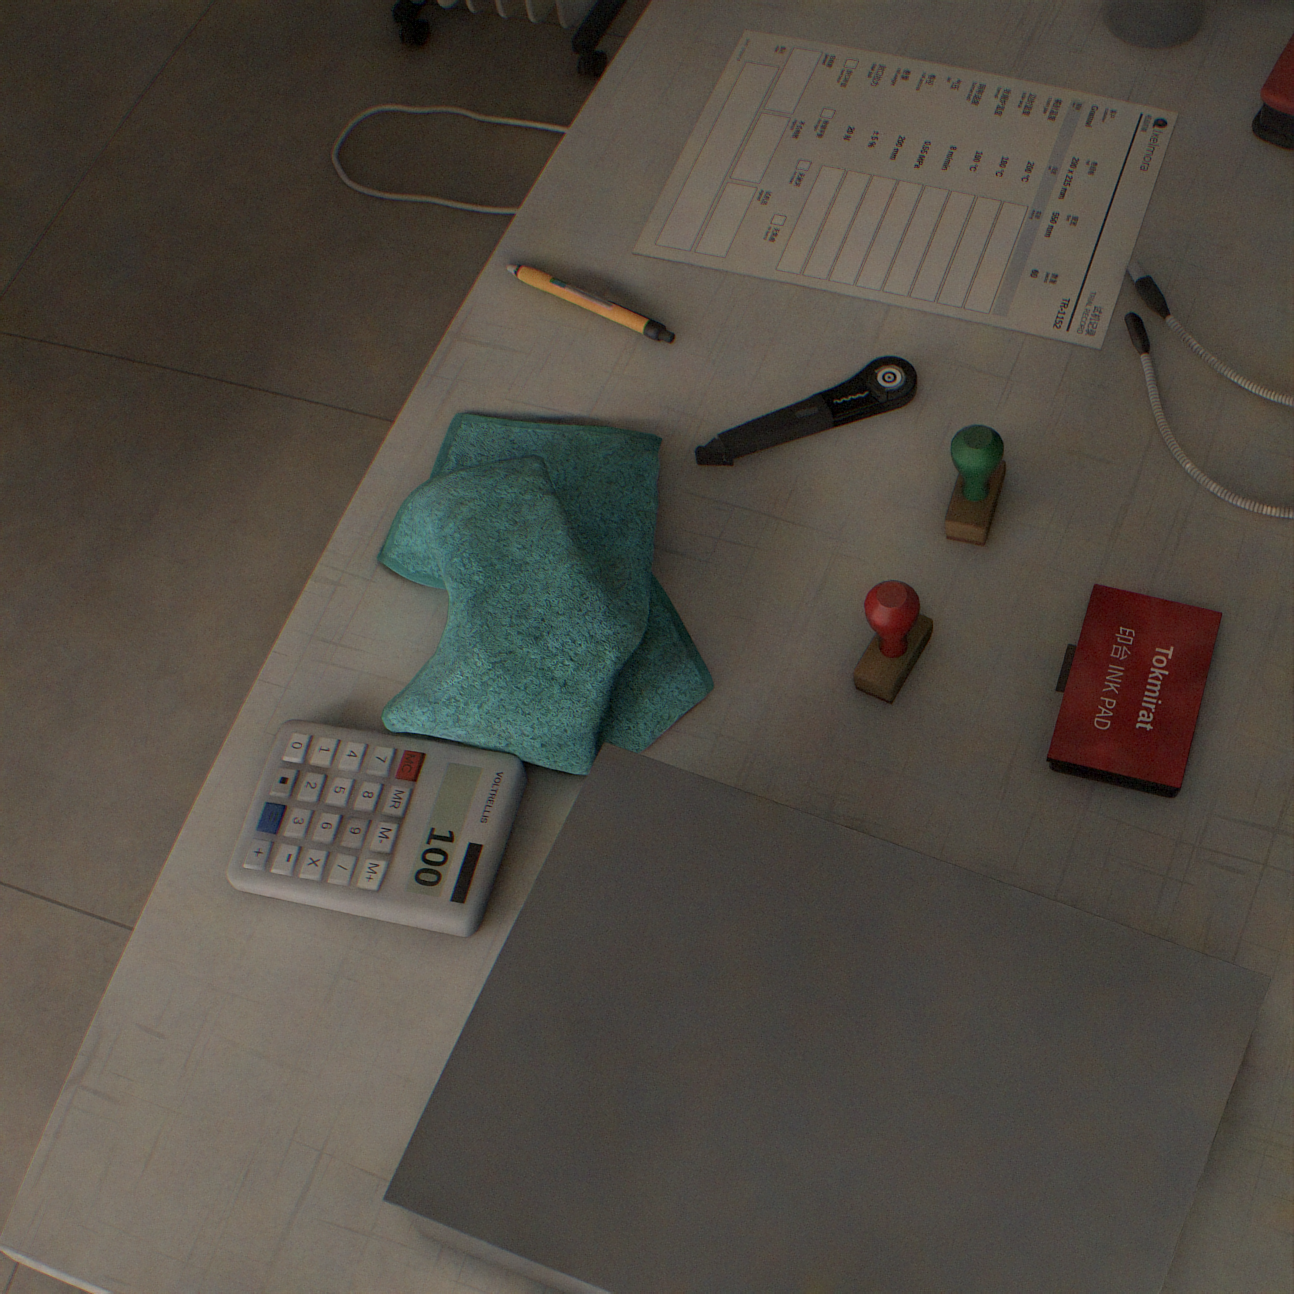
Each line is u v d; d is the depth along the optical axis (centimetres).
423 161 227.6
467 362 123.8
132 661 201.2
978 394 125.4
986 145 132.8
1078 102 134.9
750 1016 102.5
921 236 129.5
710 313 126.3
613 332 125.3
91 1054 106.1
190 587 204.8
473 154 228.3
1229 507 123.7
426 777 111.5
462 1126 99.3
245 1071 106.5
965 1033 103.0
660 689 114.4
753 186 130.2
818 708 116.7
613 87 133.1
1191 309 129.0
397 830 110.1
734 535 120.5
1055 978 104.4
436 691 110.3
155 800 195.9
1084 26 137.9
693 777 106.9
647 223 128.6
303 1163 105.0
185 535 207.0
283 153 227.2
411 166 227.2
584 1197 98.5
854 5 137.3
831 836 106.3
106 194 223.9
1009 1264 99.0
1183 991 104.7
